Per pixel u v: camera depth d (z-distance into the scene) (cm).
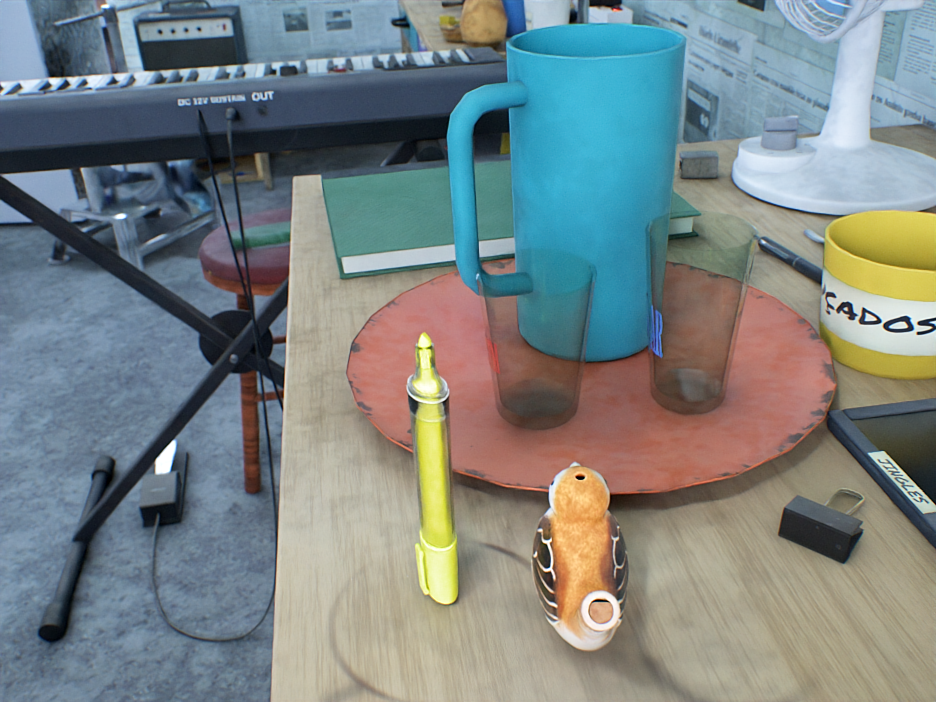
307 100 121.5
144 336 240.6
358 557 44.5
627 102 50.6
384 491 48.9
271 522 172.4
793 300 66.5
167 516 172.2
